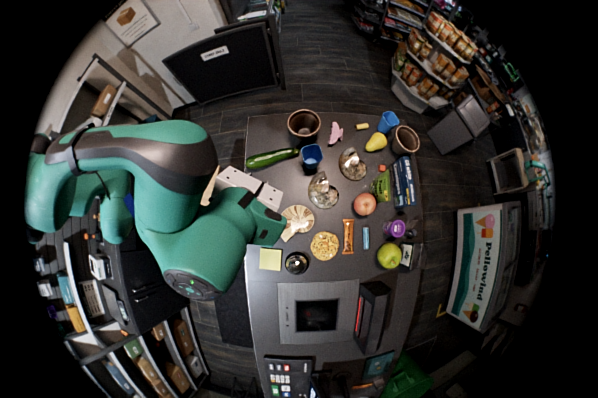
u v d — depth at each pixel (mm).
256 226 272
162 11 354
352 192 622
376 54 1698
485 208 866
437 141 1424
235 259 188
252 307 603
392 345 529
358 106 1616
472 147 1448
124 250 792
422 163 1502
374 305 440
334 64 1704
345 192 624
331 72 1690
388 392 639
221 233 188
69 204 80
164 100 1513
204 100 1579
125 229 329
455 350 1080
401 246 565
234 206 238
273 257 609
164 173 123
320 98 1654
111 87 512
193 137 141
